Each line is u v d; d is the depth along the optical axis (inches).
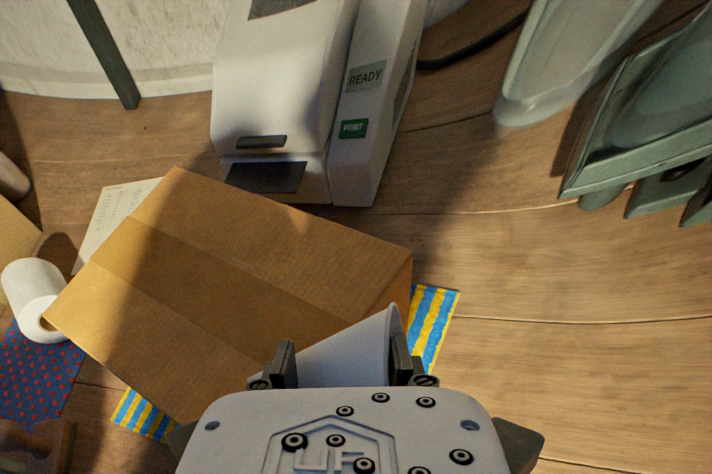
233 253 15.09
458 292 18.34
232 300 14.29
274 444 4.68
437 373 17.47
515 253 18.41
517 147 20.37
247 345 13.42
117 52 30.08
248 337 13.53
